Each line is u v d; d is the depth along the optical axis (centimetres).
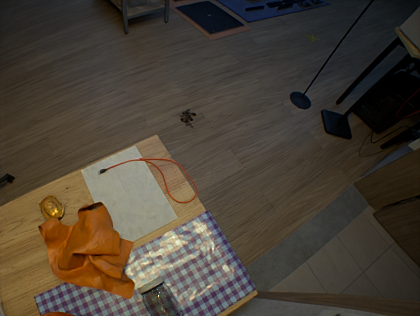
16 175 163.2
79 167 165.2
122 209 72.3
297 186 155.2
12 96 201.0
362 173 158.4
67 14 267.5
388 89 153.0
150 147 82.3
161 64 213.7
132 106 189.9
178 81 202.7
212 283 61.6
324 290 122.5
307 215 145.2
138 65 213.6
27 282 62.1
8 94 202.6
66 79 207.8
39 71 215.4
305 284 125.1
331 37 244.8
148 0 236.0
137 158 80.3
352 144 171.1
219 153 168.4
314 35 245.2
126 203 73.1
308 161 164.2
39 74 213.2
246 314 56.3
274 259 133.2
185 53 221.5
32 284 61.9
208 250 65.8
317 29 252.2
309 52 228.0
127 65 214.0
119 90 198.7
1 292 60.4
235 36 237.3
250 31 243.2
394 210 127.0
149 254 65.9
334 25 258.7
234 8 268.3
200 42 230.6
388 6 287.8
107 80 205.0
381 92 158.2
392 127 179.4
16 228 69.6
